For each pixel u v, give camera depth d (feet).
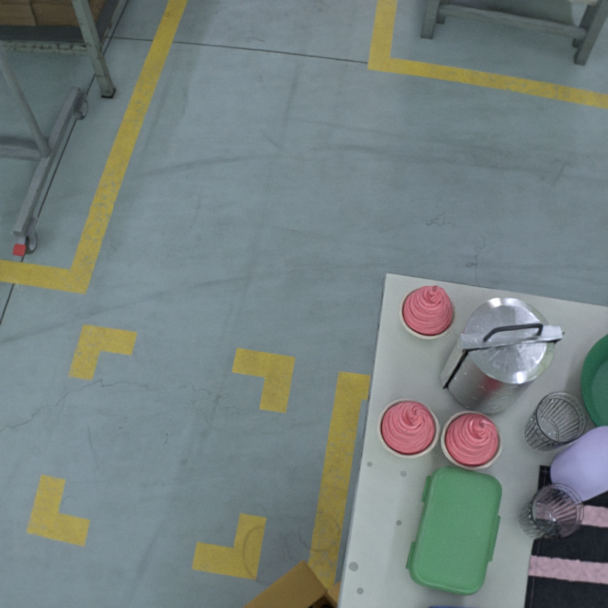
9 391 6.243
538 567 3.339
